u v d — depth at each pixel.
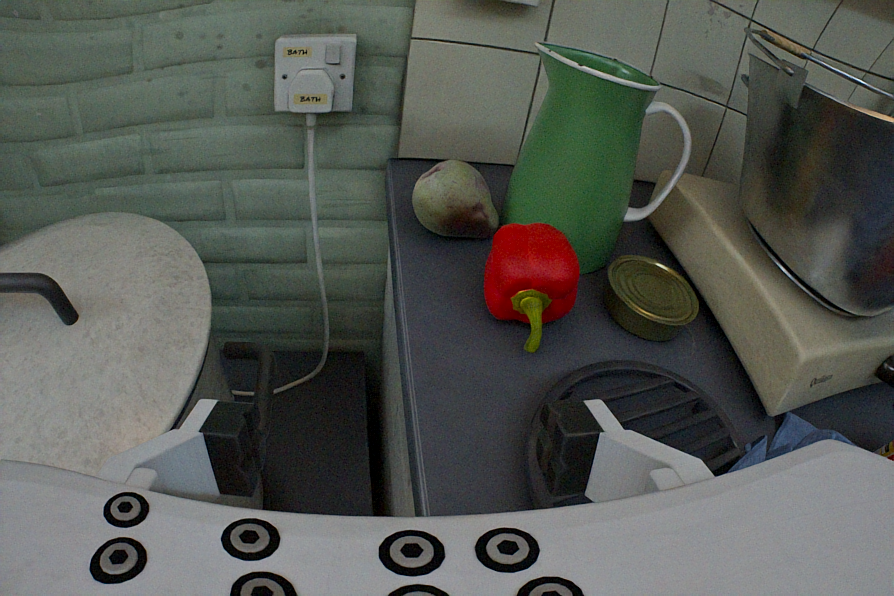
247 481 0.093
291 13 0.428
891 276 0.263
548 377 0.343
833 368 0.304
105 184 0.517
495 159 0.581
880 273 0.266
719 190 0.470
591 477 0.099
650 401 0.336
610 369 0.333
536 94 0.525
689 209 0.436
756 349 0.337
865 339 0.307
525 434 0.303
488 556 0.052
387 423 0.659
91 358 0.257
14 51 0.366
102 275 0.314
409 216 0.474
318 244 0.578
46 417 0.214
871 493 0.051
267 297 0.700
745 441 0.311
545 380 0.340
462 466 0.280
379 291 0.722
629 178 0.393
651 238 0.515
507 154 0.577
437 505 0.259
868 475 0.055
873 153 0.224
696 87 0.526
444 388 0.324
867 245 0.259
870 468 0.057
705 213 0.416
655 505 0.060
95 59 0.395
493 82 0.509
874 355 0.318
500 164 0.599
